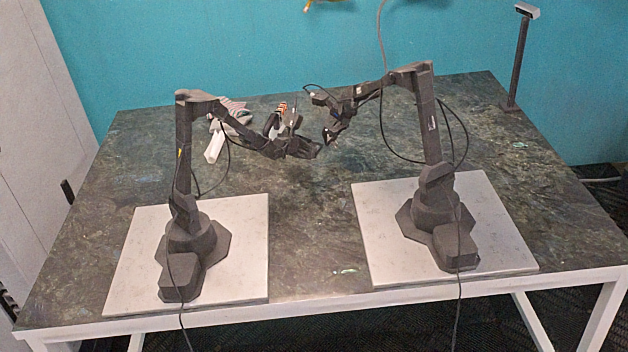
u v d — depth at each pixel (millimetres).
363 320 2209
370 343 2094
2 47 1569
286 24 2331
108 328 1256
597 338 1445
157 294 1267
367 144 1759
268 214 1509
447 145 1713
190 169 1222
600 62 2532
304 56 2431
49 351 1316
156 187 1666
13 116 1591
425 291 1251
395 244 1346
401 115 1894
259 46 2389
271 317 1288
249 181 1648
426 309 2205
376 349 2076
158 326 1280
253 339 2159
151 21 2290
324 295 1247
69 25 2282
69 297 1315
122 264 1375
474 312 2177
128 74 2440
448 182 1320
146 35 2328
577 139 2814
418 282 1246
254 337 2167
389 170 1630
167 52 2383
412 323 2159
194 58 2408
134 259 1387
